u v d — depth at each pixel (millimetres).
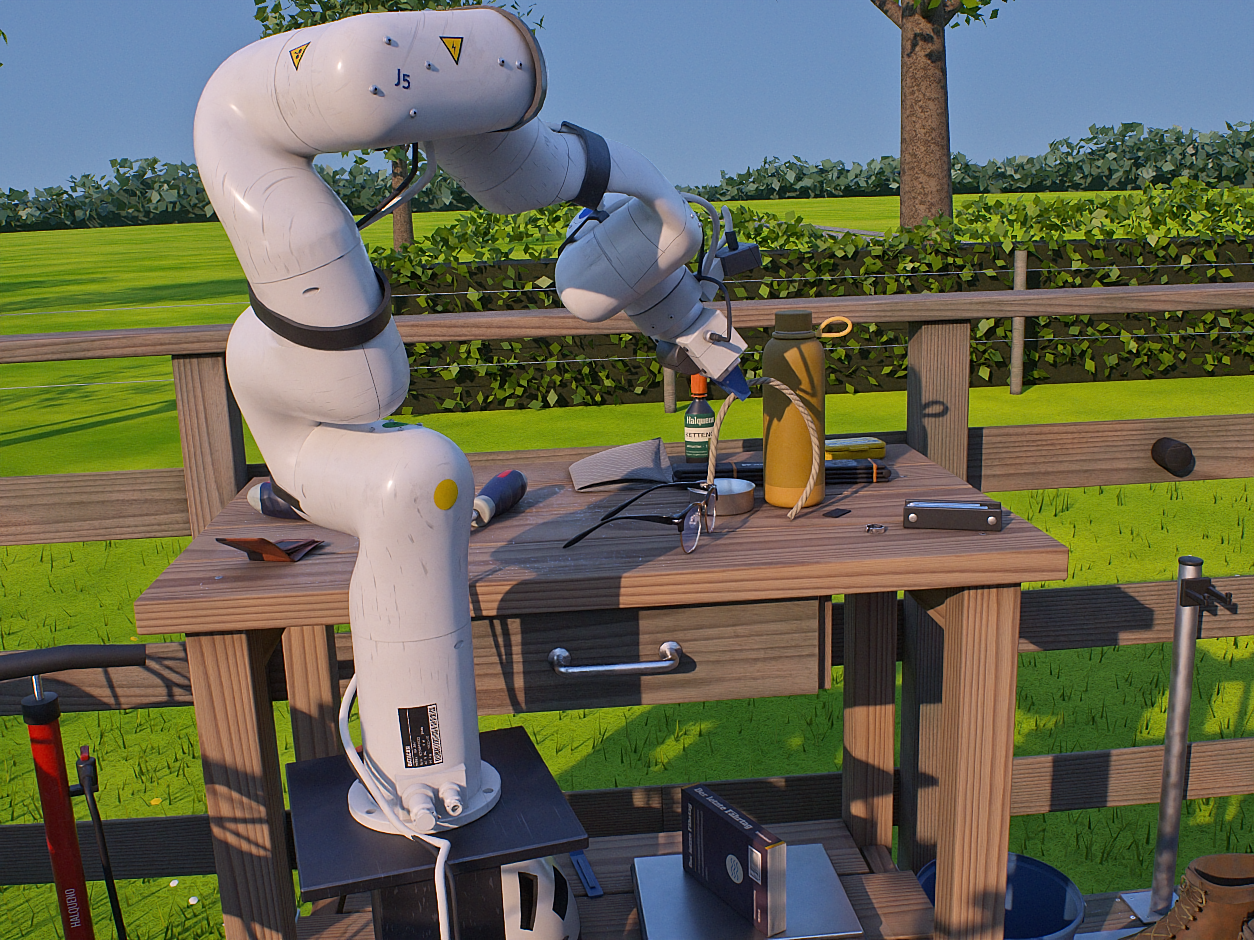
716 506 1338
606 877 1631
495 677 1190
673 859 1614
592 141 993
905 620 1818
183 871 1828
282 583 1156
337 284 828
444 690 939
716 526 1302
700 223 1089
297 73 773
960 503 1272
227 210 808
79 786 1443
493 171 946
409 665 924
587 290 1078
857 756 1694
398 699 930
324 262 818
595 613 1184
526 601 1145
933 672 1781
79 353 1563
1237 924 1659
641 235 1058
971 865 1281
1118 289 1704
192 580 1174
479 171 945
